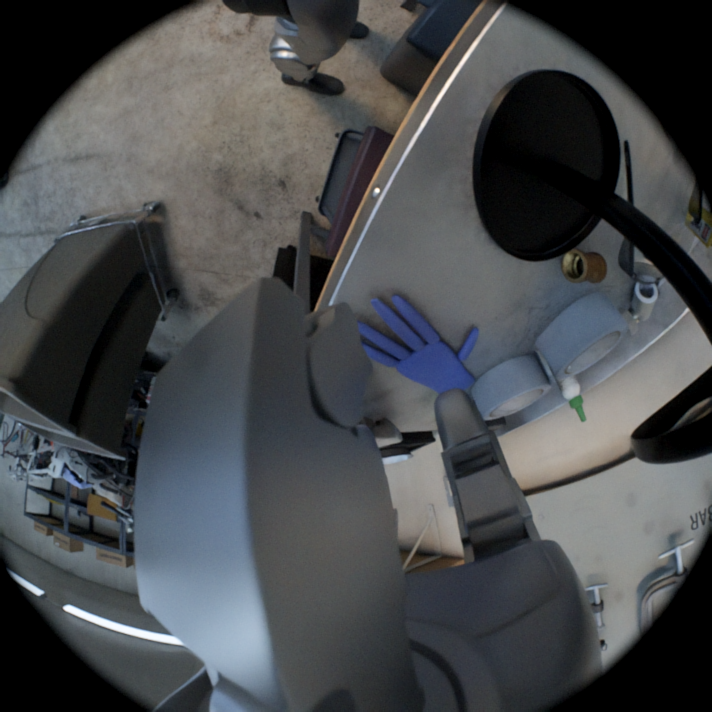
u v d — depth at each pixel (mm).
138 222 473
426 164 71
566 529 219
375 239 104
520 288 139
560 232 92
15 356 130
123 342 556
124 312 571
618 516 142
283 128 481
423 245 109
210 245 811
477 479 69
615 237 84
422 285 134
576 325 150
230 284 1015
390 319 147
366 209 99
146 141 341
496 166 66
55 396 243
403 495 719
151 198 537
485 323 173
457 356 205
